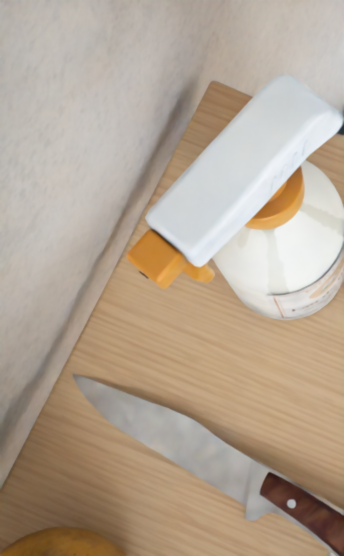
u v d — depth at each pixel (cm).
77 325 61.6
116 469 56.0
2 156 42.9
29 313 53.3
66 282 56.6
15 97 41.8
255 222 41.8
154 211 37.0
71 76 46.0
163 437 55.9
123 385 57.0
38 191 47.9
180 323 57.7
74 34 44.5
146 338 57.6
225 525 55.3
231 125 37.9
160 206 37.0
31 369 57.2
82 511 55.6
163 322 57.7
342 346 57.3
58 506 55.6
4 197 44.7
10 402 56.2
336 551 53.5
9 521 55.5
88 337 57.6
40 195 48.3
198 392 56.9
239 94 60.6
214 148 37.6
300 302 51.9
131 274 58.4
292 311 54.0
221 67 67.2
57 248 53.2
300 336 57.5
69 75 45.7
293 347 57.4
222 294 58.0
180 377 57.1
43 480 55.9
